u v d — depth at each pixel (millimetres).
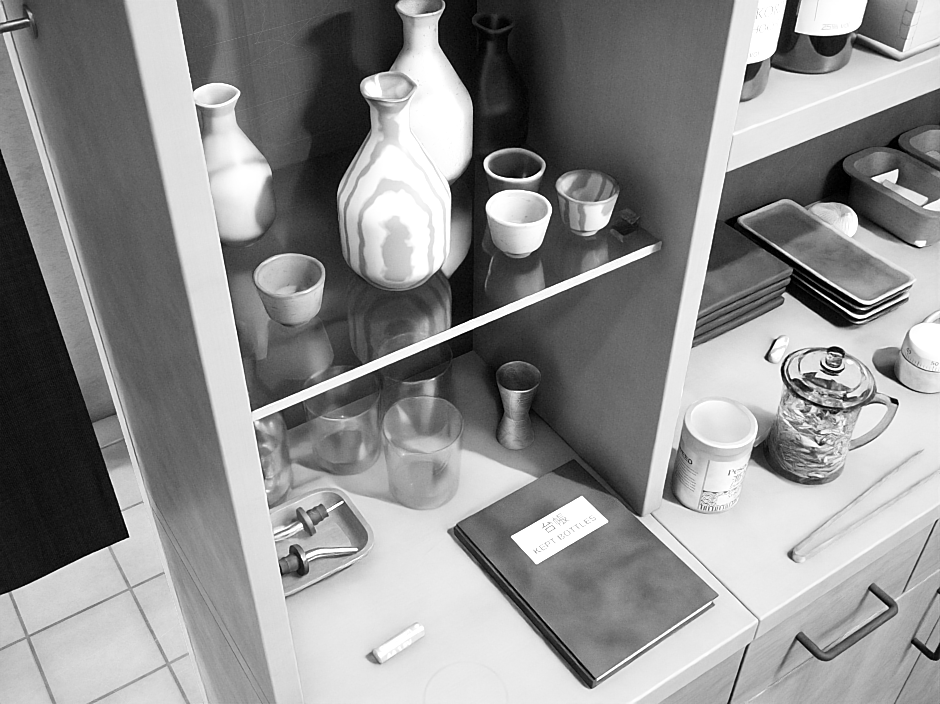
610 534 1023
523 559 1000
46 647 1956
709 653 942
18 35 744
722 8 715
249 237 836
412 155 746
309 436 1142
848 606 1111
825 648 1154
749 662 1031
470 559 1018
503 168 896
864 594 1119
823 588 1017
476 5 970
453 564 1014
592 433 1079
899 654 1354
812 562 1017
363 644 946
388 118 727
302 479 1095
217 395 642
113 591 2051
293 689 875
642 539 1018
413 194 750
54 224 2071
